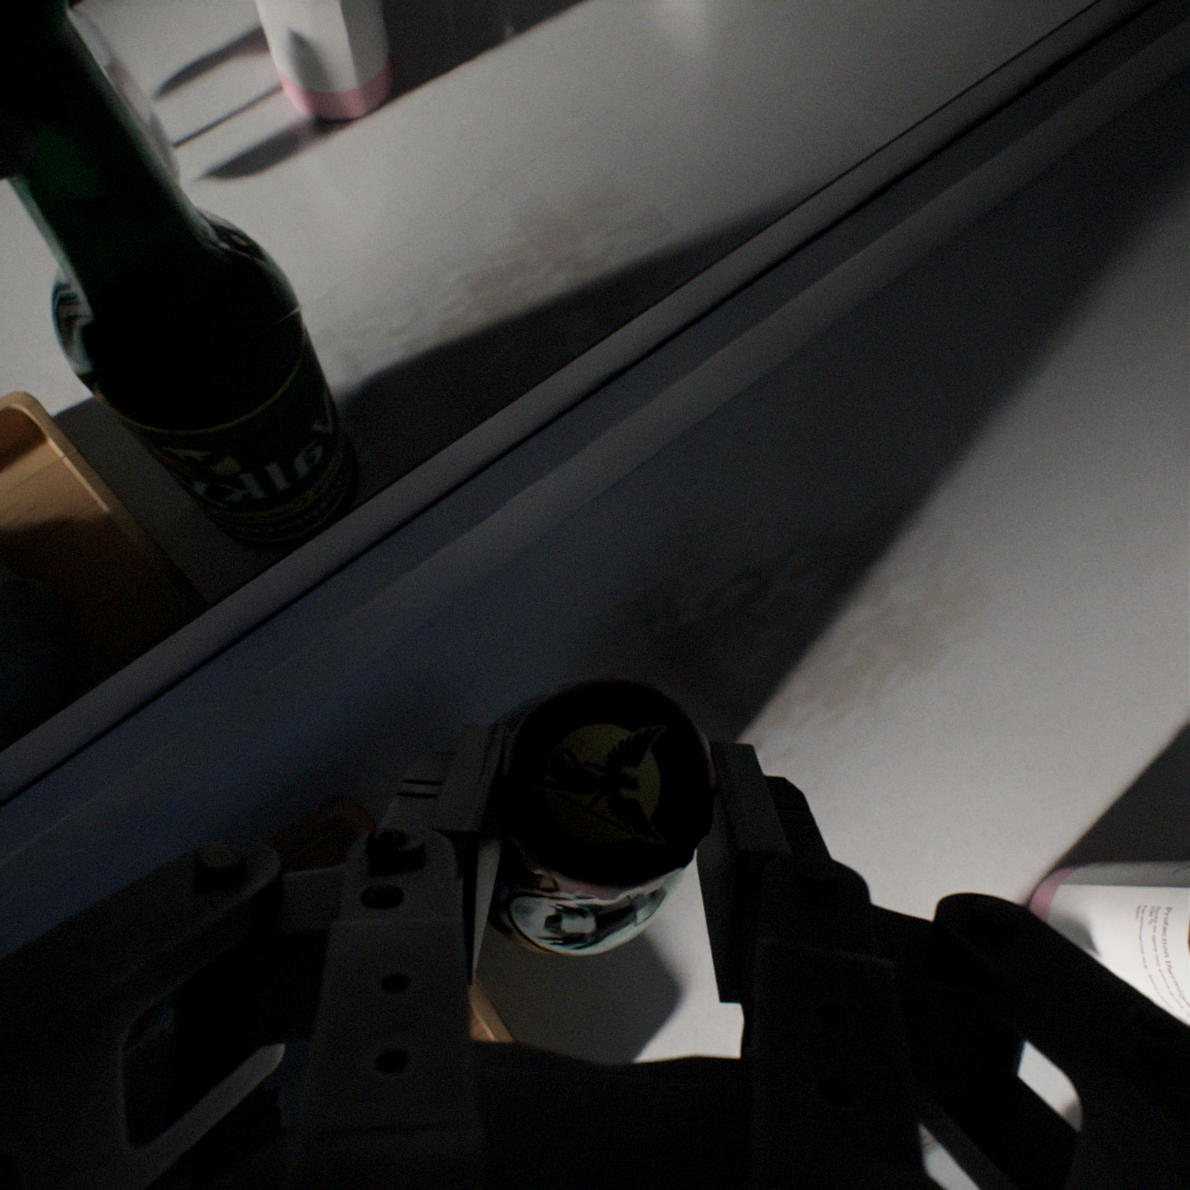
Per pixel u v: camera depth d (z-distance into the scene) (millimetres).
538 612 370
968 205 402
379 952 84
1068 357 418
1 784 272
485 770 134
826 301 376
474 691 360
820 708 368
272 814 343
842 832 356
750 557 382
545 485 328
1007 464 402
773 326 355
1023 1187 94
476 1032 325
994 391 411
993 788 364
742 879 118
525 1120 74
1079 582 390
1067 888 333
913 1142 67
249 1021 103
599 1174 70
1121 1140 83
